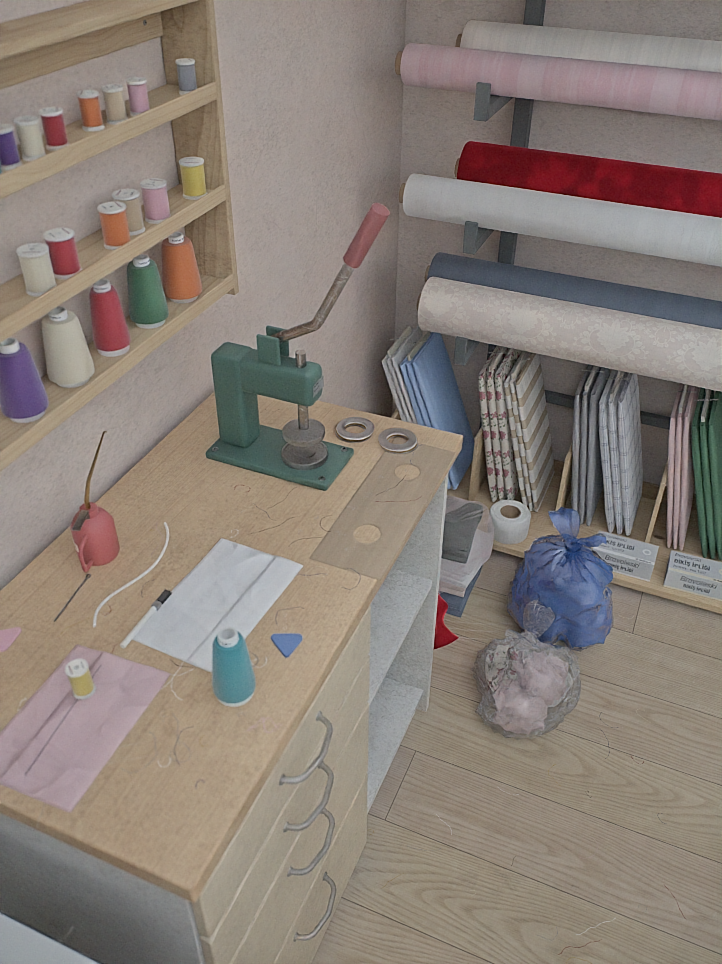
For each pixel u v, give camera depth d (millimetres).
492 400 2417
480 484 2677
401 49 2238
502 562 2505
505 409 2430
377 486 1486
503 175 2130
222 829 986
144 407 1563
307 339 2148
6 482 1279
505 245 2387
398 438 1600
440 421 2568
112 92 1183
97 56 1221
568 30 1941
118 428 1505
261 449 1545
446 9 2160
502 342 2190
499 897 1733
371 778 1857
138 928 1096
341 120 2016
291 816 1211
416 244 2557
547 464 2638
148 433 1596
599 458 2489
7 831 1088
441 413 2577
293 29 1713
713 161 2112
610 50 1899
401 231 2552
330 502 1453
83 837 978
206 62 1338
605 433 2333
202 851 966
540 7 2023
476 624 2314
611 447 2348
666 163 2157
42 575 1312
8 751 1065
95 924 1156
